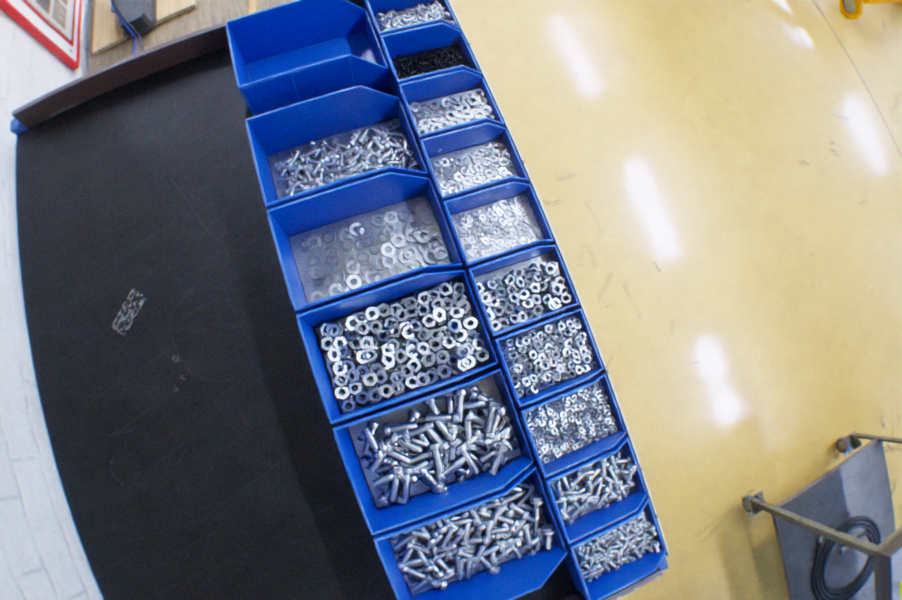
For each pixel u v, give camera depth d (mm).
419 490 718
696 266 1848
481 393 724
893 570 853
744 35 2049
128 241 759
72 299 726
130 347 722
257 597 656
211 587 651
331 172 801
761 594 1589
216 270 765
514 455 743
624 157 1935
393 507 683
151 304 741
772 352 1777
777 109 1973
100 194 771
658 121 1963
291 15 773
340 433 641
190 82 835
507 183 766
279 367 743
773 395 1746
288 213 694
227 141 816
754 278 1834
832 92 1993
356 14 833
